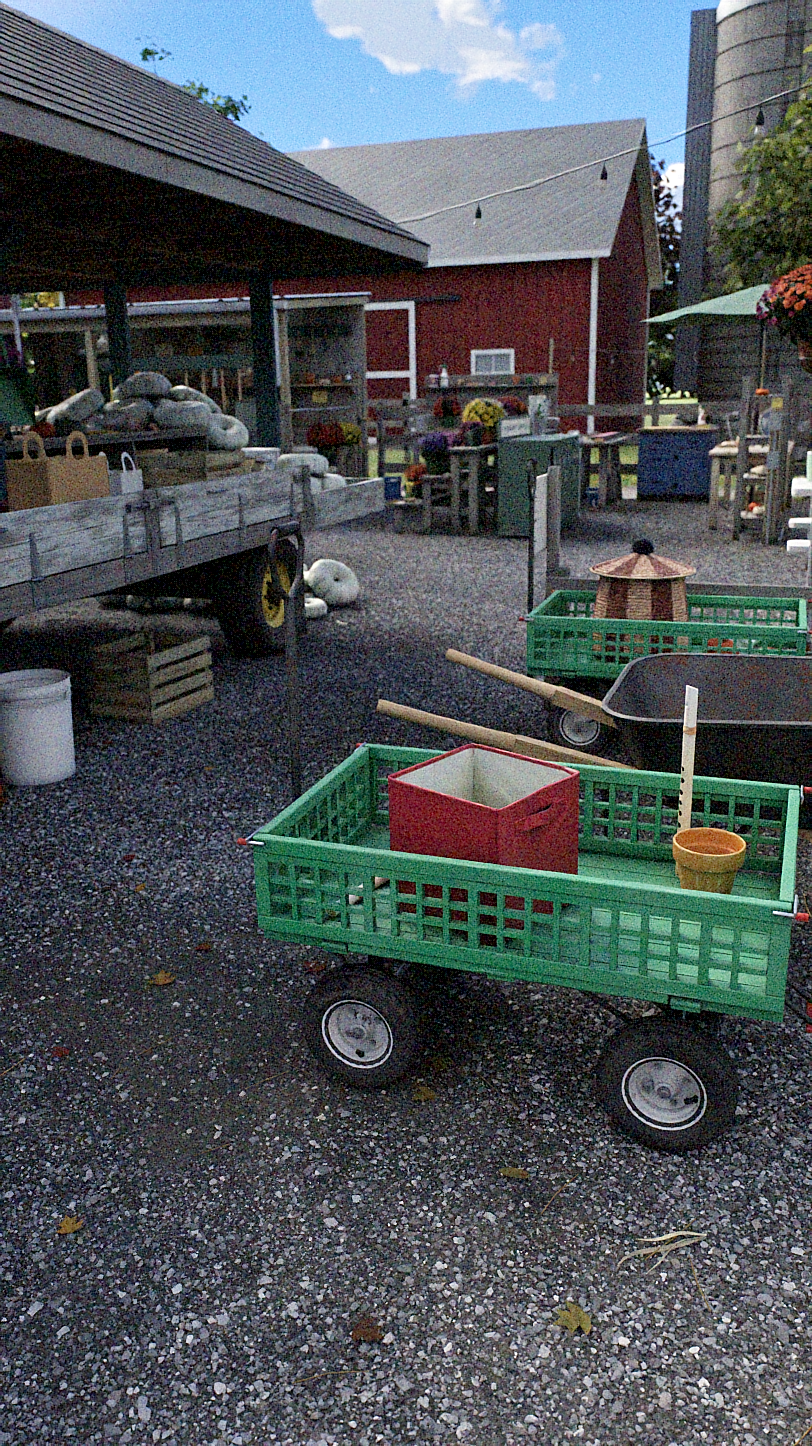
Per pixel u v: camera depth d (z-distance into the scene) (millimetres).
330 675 5515
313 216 4786
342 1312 1696
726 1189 1942
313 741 4478
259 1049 2386
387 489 14403
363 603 7395
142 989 2637
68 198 4100
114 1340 1657
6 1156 2065
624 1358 1607
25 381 4451
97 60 5176
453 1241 1837
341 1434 1501
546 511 4596
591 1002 2532
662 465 13278
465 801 2034
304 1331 1667
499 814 1993
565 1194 1933
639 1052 1987
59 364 16107
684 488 13251
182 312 12557
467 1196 1939
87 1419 1530
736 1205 1897
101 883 3204
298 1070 2307
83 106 3556
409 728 4625
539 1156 2036
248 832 3565
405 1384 1569
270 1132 2114
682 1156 2029
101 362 13362
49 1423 1522
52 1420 1530
